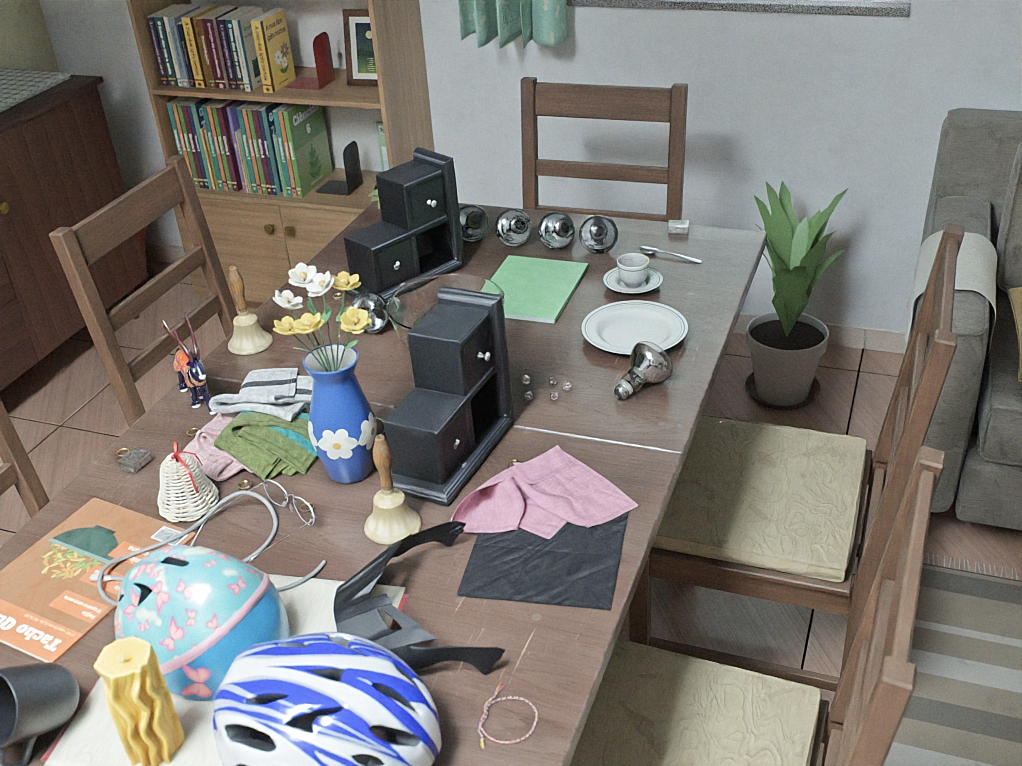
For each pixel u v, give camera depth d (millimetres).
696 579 2017
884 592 1468
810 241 2931
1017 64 2778
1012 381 2407
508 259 2273
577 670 1360
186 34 3282
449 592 1488
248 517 1647
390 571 1529
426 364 1667
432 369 1667
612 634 1408
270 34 3222
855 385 3180
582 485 1657
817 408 3094
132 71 3729
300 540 1596
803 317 3131
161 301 3874
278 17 3249
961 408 2357
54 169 3248
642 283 2163
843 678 1617
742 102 3069
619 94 2654
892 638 1176
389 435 1640
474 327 1652
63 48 3777
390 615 1376
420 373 1682
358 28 3215
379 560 1477
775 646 2376
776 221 2935
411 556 1552
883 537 1821
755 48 2979
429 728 1215
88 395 3390
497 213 2489
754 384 3208
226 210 3508
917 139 2959
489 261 2294
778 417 3070
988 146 2721
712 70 3051
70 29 3725
